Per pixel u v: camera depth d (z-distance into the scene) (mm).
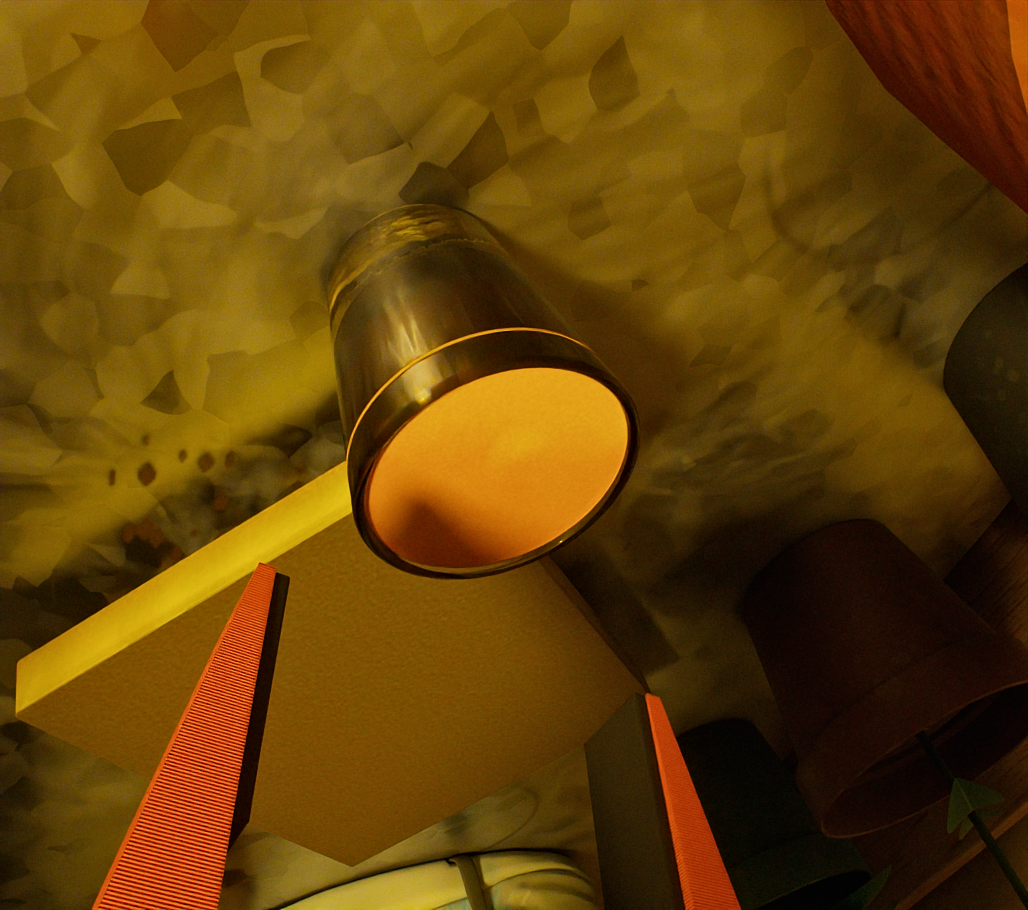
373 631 232
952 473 333
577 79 181
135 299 182
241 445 216
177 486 218
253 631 102
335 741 261
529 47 174
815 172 217
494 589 236
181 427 207
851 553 315
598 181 199
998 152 63
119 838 315
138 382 195
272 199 178
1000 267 263
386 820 303
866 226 234
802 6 186
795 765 484
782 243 229
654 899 107
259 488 227
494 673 263
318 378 210
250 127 167
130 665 212
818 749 286
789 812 371
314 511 206
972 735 330
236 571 206
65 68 149
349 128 173
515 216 199
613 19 175
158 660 214
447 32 167
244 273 186
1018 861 401
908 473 322
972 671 269
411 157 181
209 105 161
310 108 168
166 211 172
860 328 261
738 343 248
